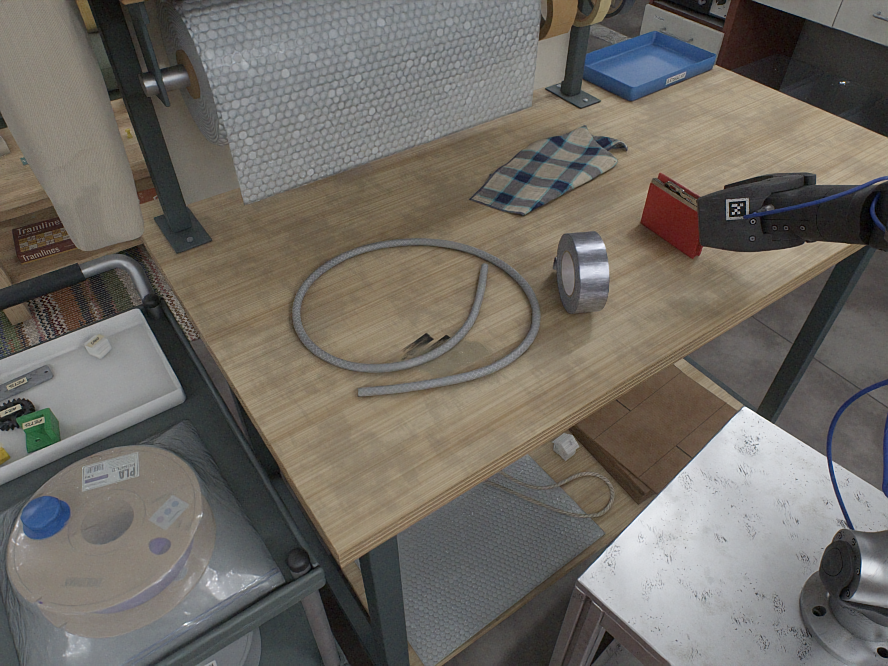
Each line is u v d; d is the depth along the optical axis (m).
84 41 0.677
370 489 0.677
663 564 0.729
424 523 1.394
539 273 0.921
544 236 0.982
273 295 0.888
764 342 2.085
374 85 0.808
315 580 0.737
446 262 0.938
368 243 0.970
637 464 1.442
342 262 0.938
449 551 1.350
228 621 0.694
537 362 0.802
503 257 0.947
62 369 0.965
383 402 0.758
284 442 0.718
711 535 0.753
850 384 1.962
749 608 0.694
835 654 0.656
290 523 0.774
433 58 0.835
